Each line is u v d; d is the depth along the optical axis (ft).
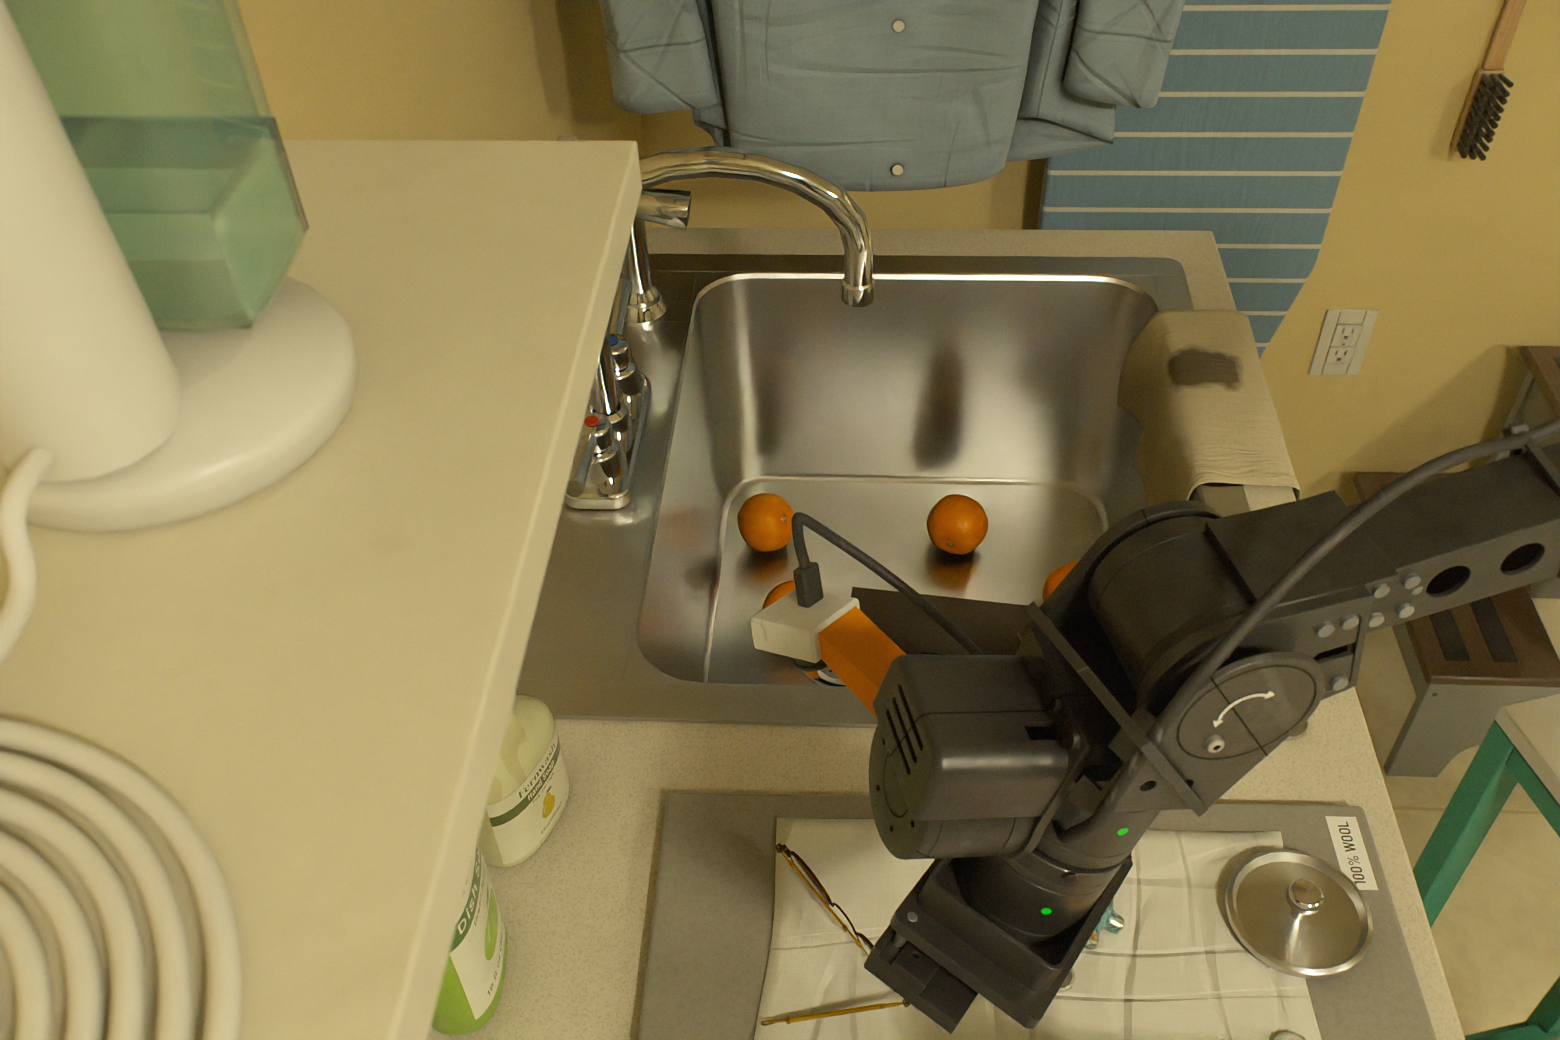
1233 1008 2.440
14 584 0.966
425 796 0.877
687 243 4.390
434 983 0.832
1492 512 1.535
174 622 0.994
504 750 2.567
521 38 3.798
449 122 3.166
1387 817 2.768
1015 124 3.926
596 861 2.751
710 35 3.734
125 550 1.050
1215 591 1.484
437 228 1.372
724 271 4.245
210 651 0.972
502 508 1.071
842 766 2.900
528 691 3.057
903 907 1.842
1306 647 1.488
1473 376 6.456
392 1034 0.764
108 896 0.811
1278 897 2.579
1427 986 2.506
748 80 3.734
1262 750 1.538
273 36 2.229
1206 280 4.151
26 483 0.967
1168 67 5.223
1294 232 5.686
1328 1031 2.409
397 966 0.792
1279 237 5.707
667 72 3.735
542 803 2.711
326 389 1.112
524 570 1.032
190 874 0.823
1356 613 1.465
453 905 0.868
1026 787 1.574
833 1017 2.451
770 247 4.358
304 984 0.786
